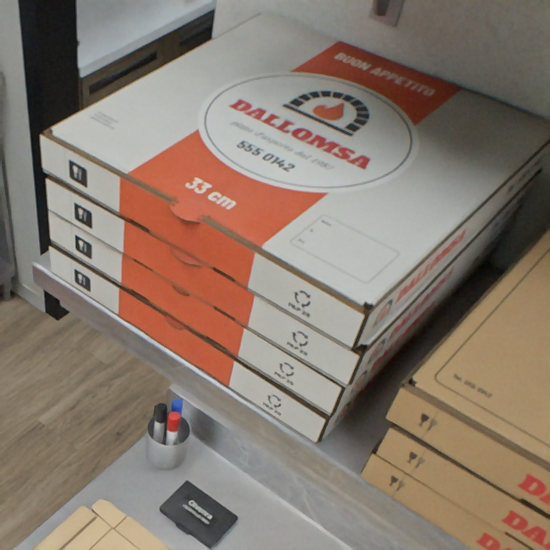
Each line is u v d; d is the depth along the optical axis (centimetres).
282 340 57.1
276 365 59.4
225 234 54.3
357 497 61.8
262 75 68.2
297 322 54.8
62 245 70.2
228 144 61.4
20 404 252.0
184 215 55.6
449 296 69.2
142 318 68.3
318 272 51.9
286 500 123.4
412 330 63.7
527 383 51.4
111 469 127.2
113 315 71.3
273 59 70.0
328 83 67.5
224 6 80.1
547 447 48.1
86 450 240.7
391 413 53.4
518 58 63.6
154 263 62.0
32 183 233.9
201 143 61.4
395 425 54.2
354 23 71.5
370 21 70.3
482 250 67.3
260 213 55.9
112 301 70.0
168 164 59.5
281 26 74.1
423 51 68.6
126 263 65.0
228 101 65.4
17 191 242.6
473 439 49.6
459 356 52.9
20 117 217.6
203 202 56.6
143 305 66.9
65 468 236.4
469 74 67.1
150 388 257.0
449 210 56.3
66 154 61.4
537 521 49.9
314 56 70.5
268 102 65.4
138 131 62.4
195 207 56.2
